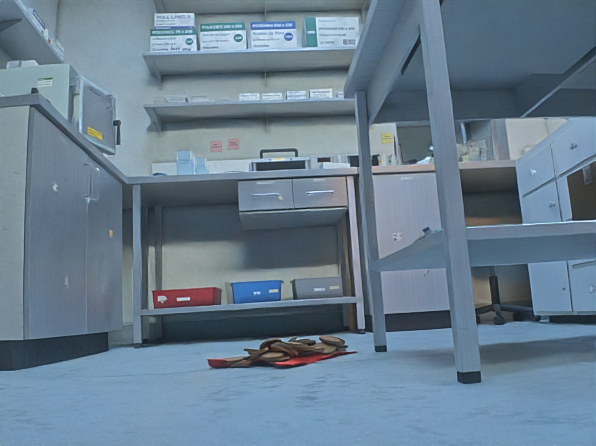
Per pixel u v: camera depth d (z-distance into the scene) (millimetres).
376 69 1717
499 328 2676
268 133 3797
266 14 3954
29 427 734
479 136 7524
